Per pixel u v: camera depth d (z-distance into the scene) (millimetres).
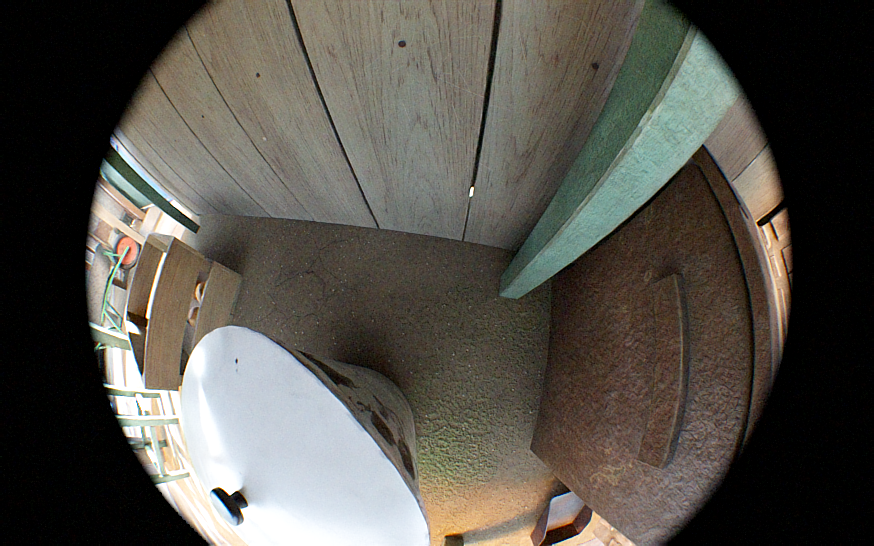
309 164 250
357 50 104
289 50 87
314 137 201
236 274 371
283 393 88
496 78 121
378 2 62
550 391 284
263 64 91
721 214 50
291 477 62
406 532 57
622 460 90
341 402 94
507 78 118
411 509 67
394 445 112
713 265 61
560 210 157
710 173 51
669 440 50
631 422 106
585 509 164
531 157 191
